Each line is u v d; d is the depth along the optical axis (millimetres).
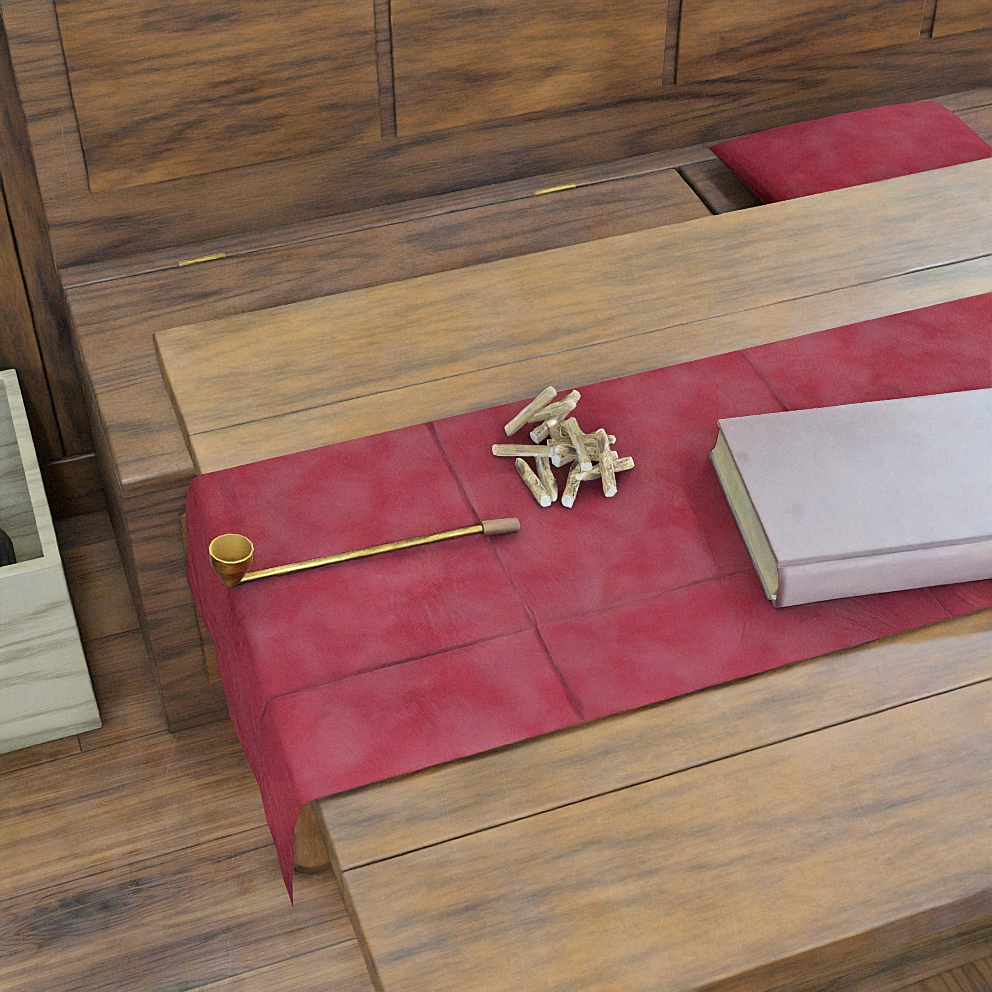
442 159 2243
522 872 1108
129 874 2005
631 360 1522
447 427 1446
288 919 1957
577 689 1222
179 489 1913
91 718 2157
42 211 2146
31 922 1956
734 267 1632
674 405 1467
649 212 2239
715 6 2231
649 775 1168
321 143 2157
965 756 1179
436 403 1477
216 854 2026
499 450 1411
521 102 2221
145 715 2190
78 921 1956
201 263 2155
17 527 2401
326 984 1893
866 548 1274
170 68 2020
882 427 1381
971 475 1336
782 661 1242
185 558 1983
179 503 1926
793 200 1722
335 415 1465
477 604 1287
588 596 1293
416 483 1392
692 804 1149
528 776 1168
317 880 1997
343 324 1565
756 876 1105
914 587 1290
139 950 1927
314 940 1936
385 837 1130
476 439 1434
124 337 2037
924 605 1284
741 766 1174
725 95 2336
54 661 2071
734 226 1686
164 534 1948
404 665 1241
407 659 1245
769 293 1599
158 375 1981
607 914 1084
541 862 1114
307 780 1162
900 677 1235
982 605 1284
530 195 2275
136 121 2048
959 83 2469
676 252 1652
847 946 1080
